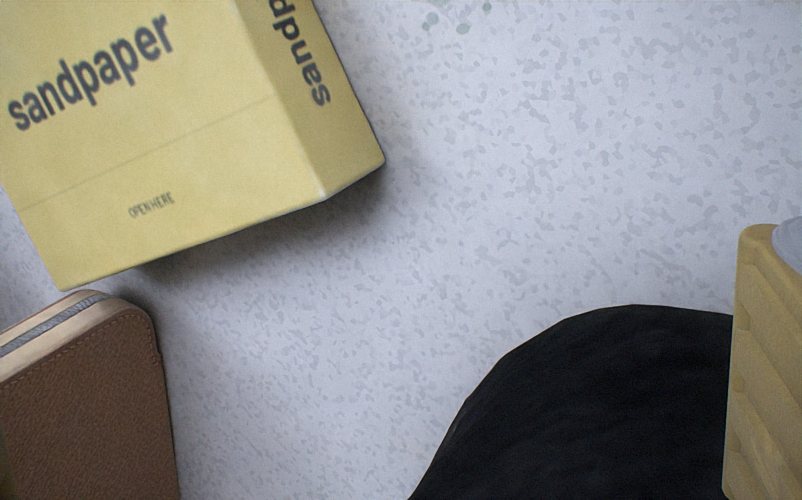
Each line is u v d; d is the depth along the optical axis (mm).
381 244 338
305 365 378
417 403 356
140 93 326
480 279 323
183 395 420
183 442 432
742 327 95
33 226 379
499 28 288
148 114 327
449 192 317
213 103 312
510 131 299
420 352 347
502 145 302
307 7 313
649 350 273
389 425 367
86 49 331
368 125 321
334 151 310
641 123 278
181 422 427
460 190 315
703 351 271
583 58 279
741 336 94
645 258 292
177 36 309
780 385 87
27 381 367
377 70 314
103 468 406
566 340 296
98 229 361
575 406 261
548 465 243
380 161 321
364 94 320
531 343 316
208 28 302
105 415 400
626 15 269
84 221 363
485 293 325
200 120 317
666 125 274
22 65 349
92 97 338
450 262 327
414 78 308
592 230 297
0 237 443
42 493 385
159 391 420
